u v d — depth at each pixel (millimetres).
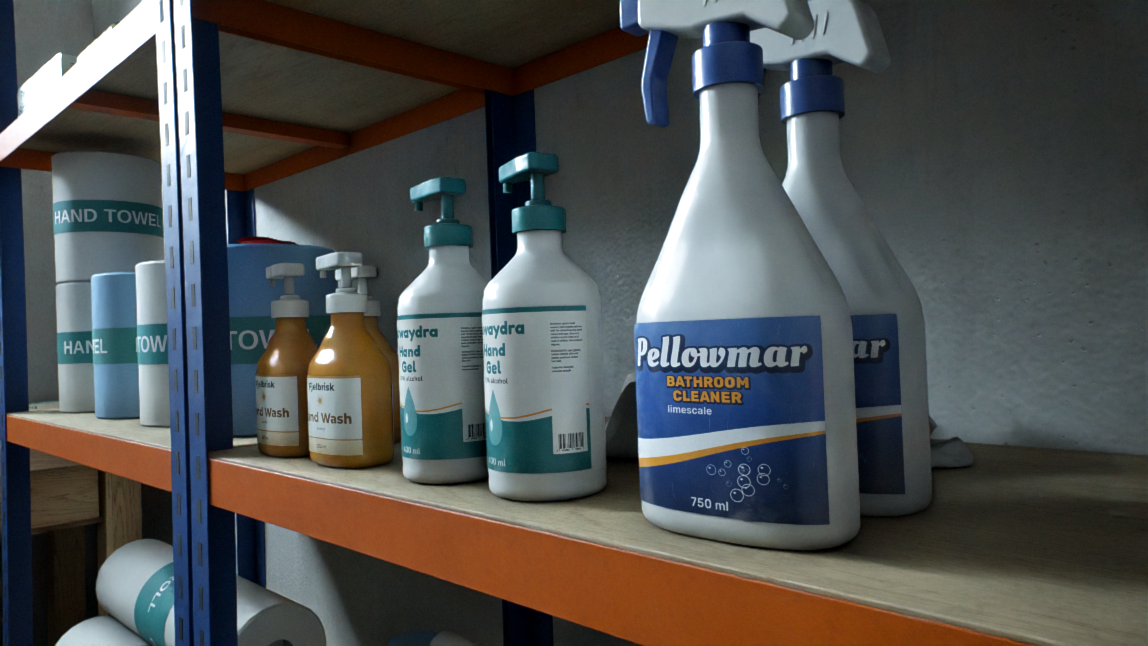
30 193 2157
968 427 636
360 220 1286
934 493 449
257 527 1574
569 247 949
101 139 1289
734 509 351
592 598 375
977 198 628
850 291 400
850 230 409
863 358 395
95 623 1227
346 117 1201
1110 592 283
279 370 671
